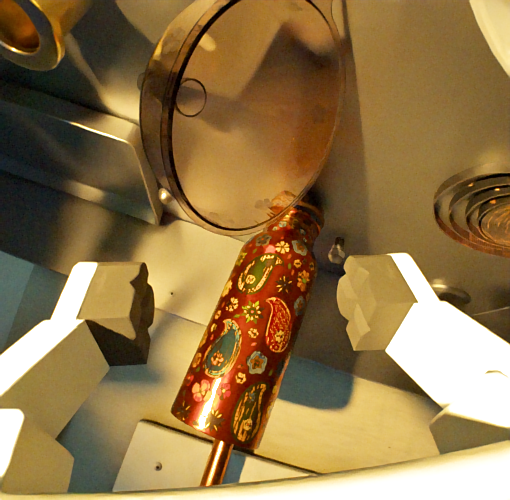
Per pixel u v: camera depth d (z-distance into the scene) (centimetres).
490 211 23.3
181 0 17.1
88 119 27.6
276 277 25.5
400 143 21.6
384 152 22.9
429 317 6.2
